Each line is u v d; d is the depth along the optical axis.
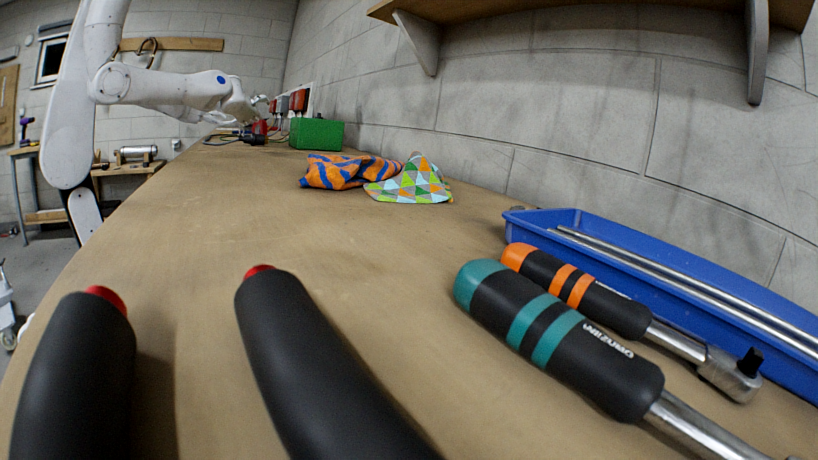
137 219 0.163
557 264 0.164
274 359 0.060
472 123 0.599
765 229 0.179
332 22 1.292
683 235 0.287
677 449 0.052
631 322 0.120
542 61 0.445
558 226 0.318
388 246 0.211
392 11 0.574
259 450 0.054
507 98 0.519
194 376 0.069
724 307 0.140
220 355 0.082
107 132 1.430
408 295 0.150
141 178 1.782
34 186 0.933
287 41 2.191
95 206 0.409
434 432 0.072
